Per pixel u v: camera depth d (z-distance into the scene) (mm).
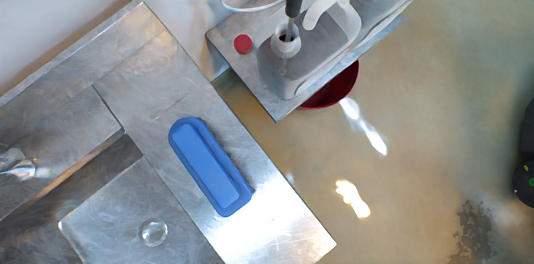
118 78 471
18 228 527
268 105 670
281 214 448
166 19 543
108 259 650
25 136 460
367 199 1060
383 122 1091
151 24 443
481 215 1056
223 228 447
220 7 637
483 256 1040
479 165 1076
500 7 1144
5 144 446
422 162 1075
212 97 469
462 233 1048
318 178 1067
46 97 420
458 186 1067
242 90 1101
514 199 1063
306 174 1068
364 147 1080
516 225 1052
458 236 1047
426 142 1084
